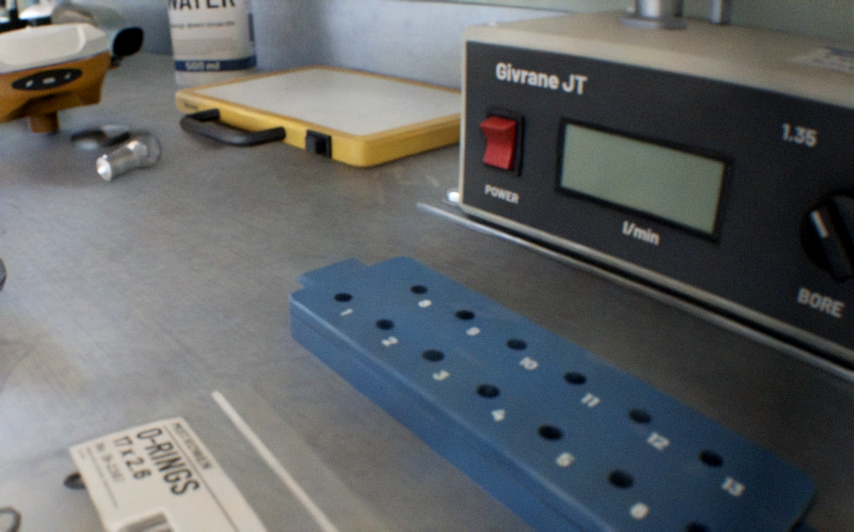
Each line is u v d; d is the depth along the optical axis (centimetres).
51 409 22.1
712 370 19.4
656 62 20.7
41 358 25.1
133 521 15.5
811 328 17.8
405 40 57.7
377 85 56.1
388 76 59.2
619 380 17.4
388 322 22.1
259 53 77.2
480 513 16.0
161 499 16.1
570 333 22.7
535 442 15.8
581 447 15.3
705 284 21.2
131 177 44.2
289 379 22.4
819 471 14.5
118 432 19.0
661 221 22.0
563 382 17.8
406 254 29.9
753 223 19.0
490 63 27.0
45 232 36.8
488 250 29.4
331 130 43.6
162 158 47.5
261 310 26.7
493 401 17.5
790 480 12.7
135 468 17.2
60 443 20.4
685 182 20.8
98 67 54.3
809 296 17.7
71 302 29.0
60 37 52.5
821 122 16.0
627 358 20.8
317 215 35.1
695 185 20.5
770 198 18.2
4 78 51.0
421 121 44.0
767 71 17.5
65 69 51.8
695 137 20.1
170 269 31.0
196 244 33.2
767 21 32.6
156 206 38.7
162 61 91.3
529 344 19.7
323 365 22.9
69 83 52.4
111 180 44.1
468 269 28.0
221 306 27.4
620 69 21.9
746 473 13.3
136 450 18.0
